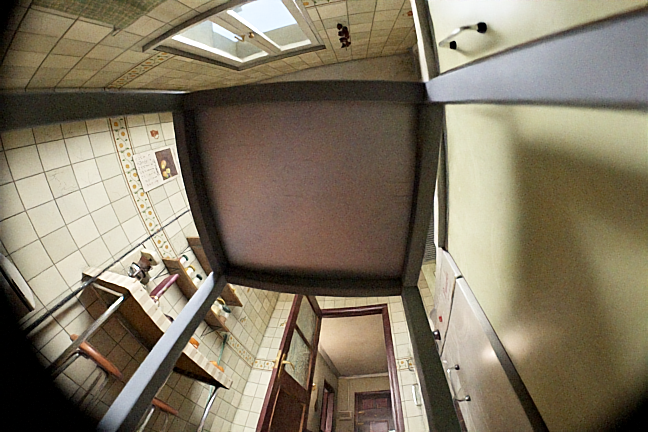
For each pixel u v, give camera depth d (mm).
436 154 297
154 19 475
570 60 59
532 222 197
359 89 273
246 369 1364
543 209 179
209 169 333
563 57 63
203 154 326
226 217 359
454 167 430
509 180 242
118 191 810
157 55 730
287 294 2573
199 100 271
